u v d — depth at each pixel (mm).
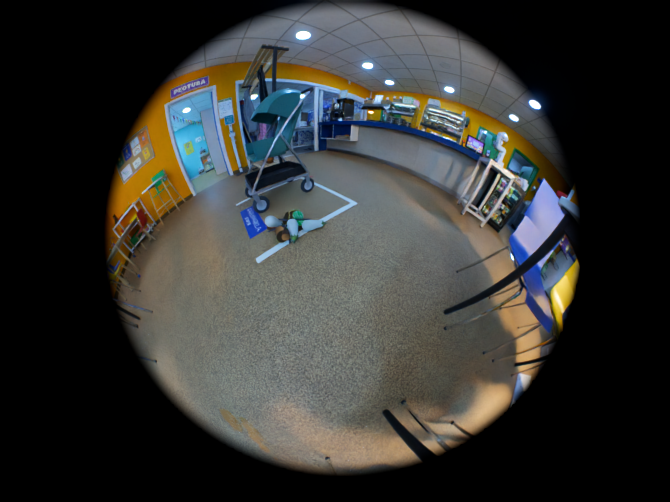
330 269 648
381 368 320
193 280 441
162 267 373
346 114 2433
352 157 2662
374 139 2268
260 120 702
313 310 494
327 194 1204
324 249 737
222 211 971
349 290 574
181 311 274
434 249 786
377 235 846
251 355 296
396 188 1478
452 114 1062
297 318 459
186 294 360
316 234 817
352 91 2360
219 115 903
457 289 556
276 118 787
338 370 317
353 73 1538
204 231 753
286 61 776
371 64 1034
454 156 1362
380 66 1052
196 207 1058
